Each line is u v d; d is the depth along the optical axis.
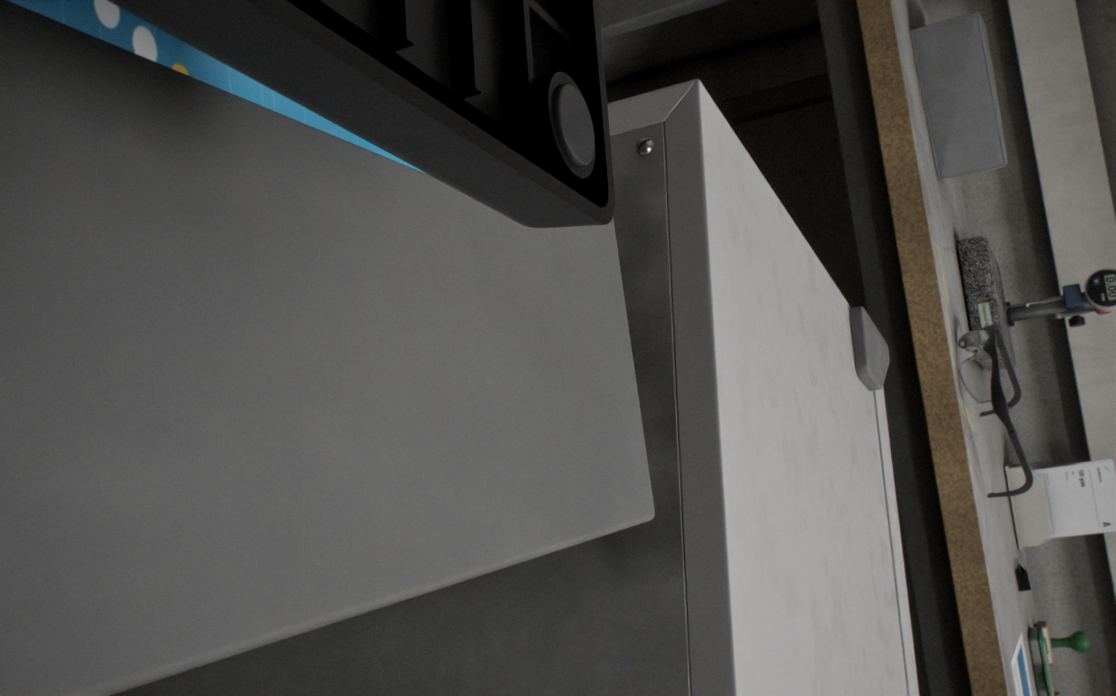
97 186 0.180
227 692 0.560
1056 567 1.827
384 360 0.247
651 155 0.545
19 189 0.166
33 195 0.168
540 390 0.317
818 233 2.015
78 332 0.172
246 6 0.110
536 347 0.319
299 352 0.220
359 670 0.528
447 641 0.512
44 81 0.174
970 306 1.502
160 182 0.193
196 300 0.196
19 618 0.154
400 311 0.257
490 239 0.304
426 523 0.252
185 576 0.183
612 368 0.369
